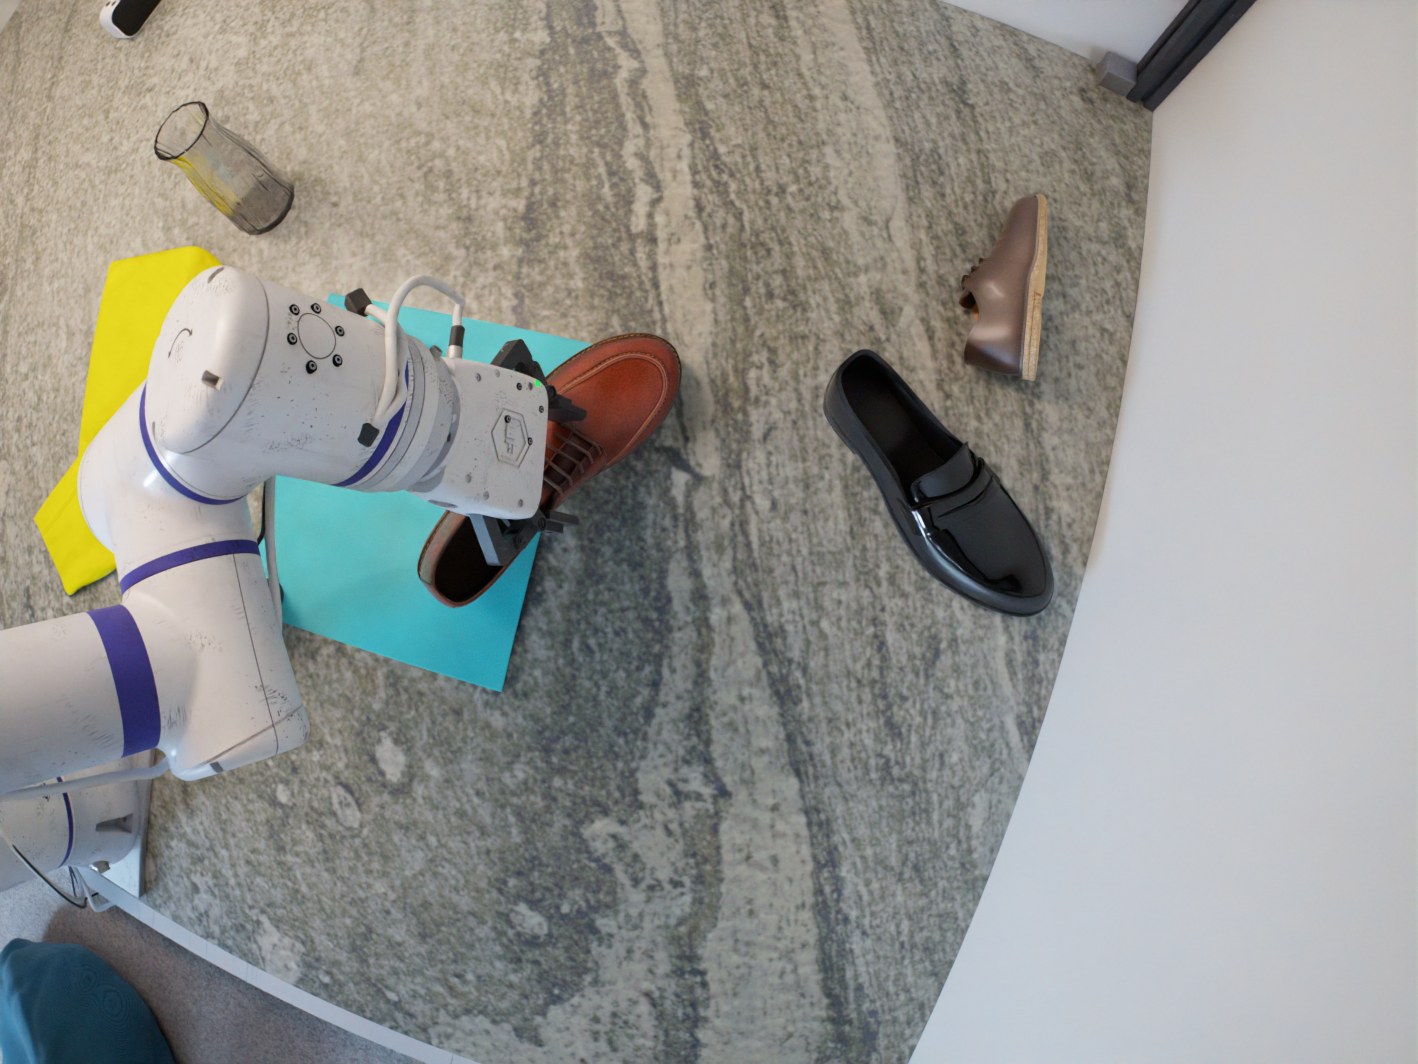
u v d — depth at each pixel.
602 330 0.793
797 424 0.791
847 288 0.796
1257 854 0.393
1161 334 0.722
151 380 0.370
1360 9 0.364
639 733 0.780
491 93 0.801
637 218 0.797
